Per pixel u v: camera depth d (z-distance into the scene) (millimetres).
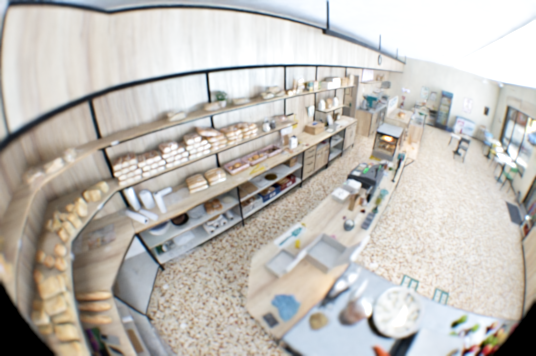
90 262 975
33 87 292
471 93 5467
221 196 2694
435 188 3266
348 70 4903
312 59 2362
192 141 2043
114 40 839
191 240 2264
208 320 1361
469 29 1196
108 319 541
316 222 1807
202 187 2283
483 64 2593
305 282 1133
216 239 2537
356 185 2148
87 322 396
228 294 1727
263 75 2863
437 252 1838
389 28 2705
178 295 1596
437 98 7026
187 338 1081
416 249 2031
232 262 2182
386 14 1936
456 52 2777
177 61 1234
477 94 5205
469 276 1163
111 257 1137
